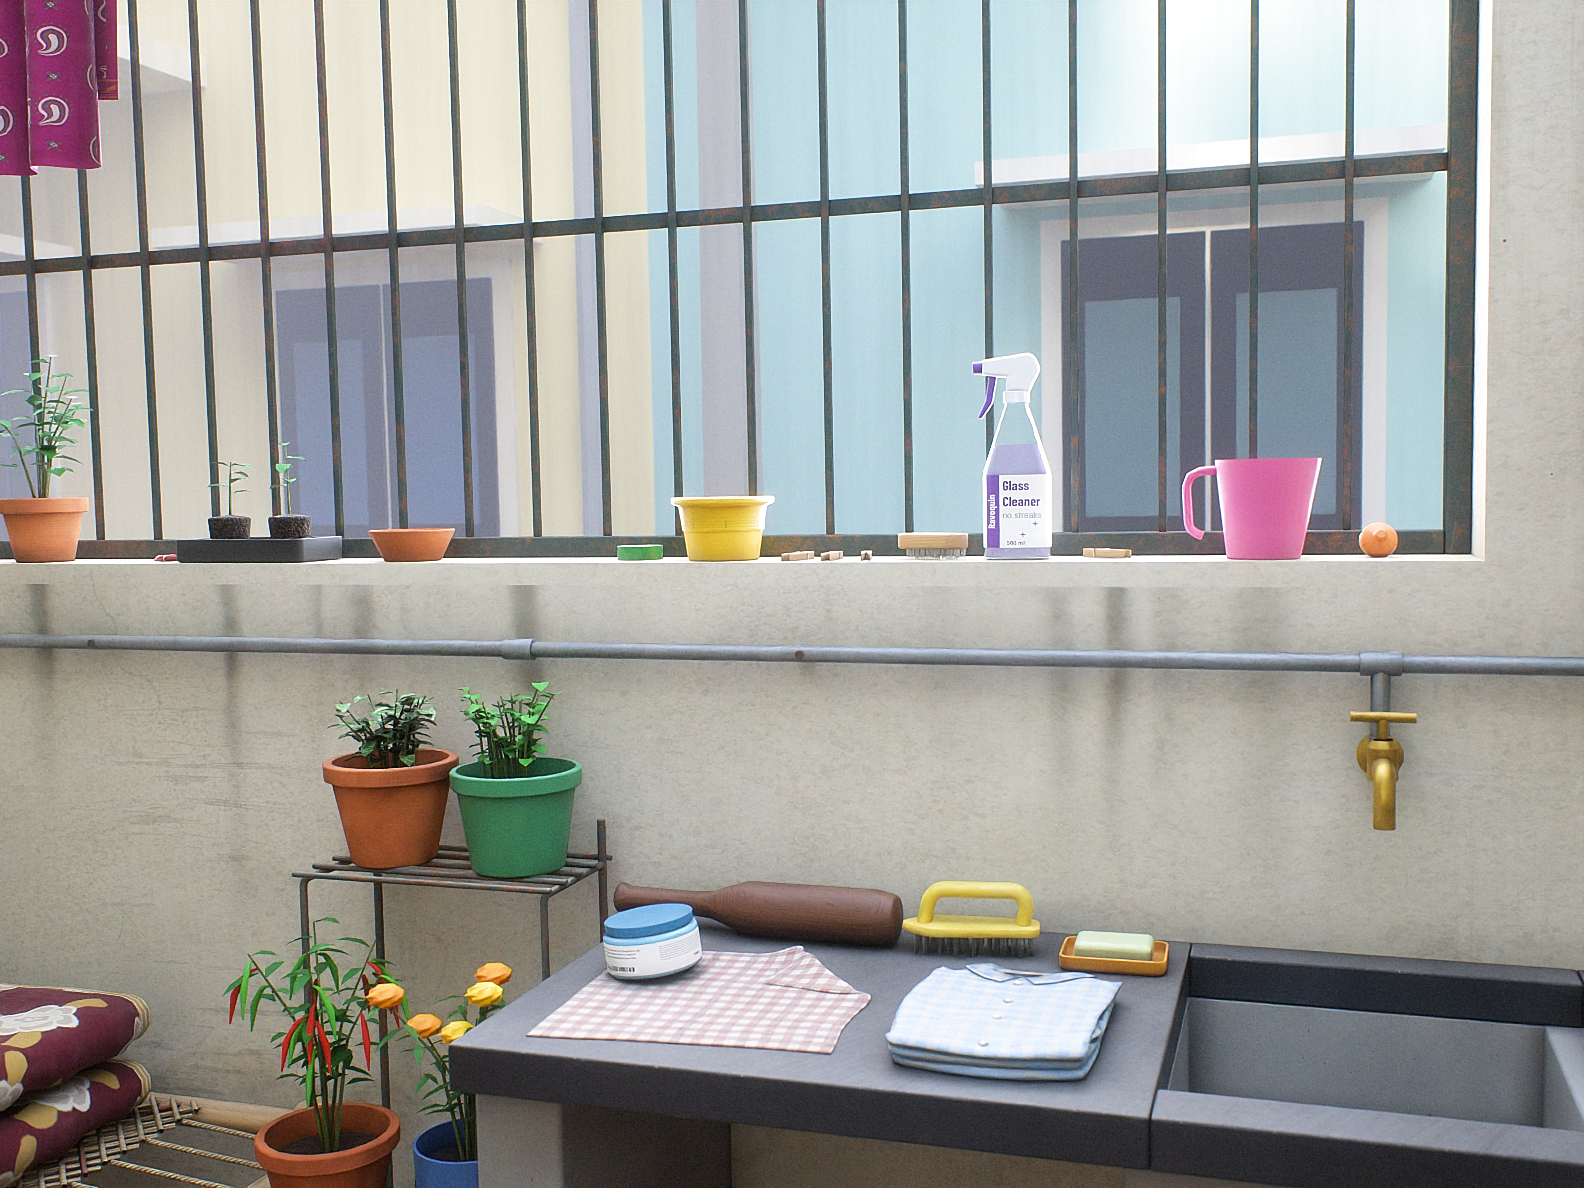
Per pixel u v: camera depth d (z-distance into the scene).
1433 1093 1.775
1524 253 1.738
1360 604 1.817
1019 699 1.948
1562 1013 1.728
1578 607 1.747
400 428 2.369
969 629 1.961
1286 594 1.841
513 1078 1.577
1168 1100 1.419
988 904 1.979
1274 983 1.820
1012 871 1.967
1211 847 1.889
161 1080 2.397
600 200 2.244
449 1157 1.921
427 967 2.238
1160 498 2.034
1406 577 1.800
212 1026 2.360
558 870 2.020
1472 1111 1.764
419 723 2.079
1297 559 1.872
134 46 2.464
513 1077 1.577
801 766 2.042
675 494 2.241
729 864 2.083
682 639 2.080
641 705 2.106
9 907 2.463
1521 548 1.761
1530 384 1.746
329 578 2.240
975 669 1.962
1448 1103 1.771
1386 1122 1.363
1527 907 1.787
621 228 2.247
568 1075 1.557
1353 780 1.834
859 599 2.001
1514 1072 1.748
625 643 2.072
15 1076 2.003
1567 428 1.738
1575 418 1.734
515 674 2.160
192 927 2.358
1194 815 1.893
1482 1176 1.302
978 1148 1.433
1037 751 1.946
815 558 2.118
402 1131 2.271
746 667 2.055
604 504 2.276
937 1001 1.616
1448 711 1.797
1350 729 1.831
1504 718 1.779
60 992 2.225
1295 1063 1.819
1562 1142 1.317
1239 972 1.831
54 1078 2.076
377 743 2.051
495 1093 1.584
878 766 2.010
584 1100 1.554
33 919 2.450
